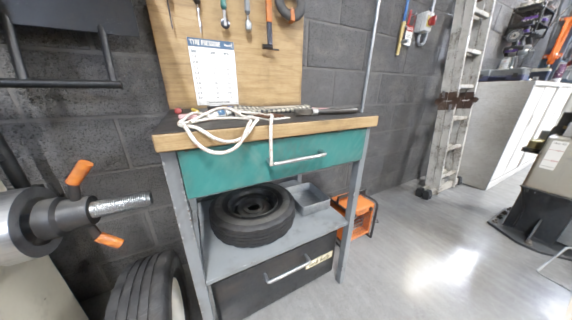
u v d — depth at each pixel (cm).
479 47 159.6
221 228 67.2
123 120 74.5
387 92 143.2
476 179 194.1
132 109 74.7
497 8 177.8
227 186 47.5
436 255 115.0
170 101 78.1
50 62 61.0
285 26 90.0
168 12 68.9
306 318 82.9
